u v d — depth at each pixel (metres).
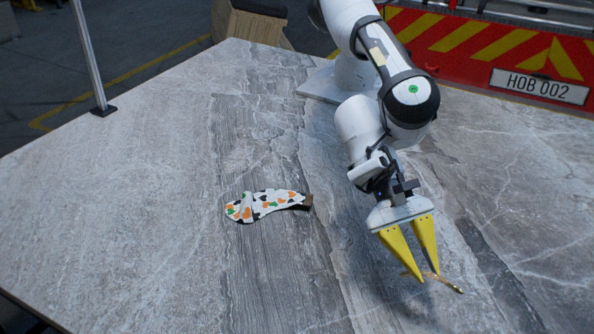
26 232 1.024
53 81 3.297
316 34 4.103
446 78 2.964
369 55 0.876
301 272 0.942
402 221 0.851
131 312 0.860
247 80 1.646
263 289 0.906
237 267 0.950
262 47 1.892
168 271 0.940
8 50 3.733
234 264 0.957
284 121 1.421
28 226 1.039
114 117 1.428
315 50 3.810
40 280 0.917
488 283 0.925
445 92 1.590
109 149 1.288
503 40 2.680
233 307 0.872
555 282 0.929
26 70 3.437
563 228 1.055
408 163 1.252
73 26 4.190
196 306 0.872
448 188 1.167
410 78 0.815
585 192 1.161
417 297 0.895
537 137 1.365
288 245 1.002
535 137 1.365
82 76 3.367
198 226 1.046
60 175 1.191
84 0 4.805
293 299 0.888
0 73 3.391
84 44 1.315
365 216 1.080
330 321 0.850
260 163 1.244
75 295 0.889
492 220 1.074
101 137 1.337
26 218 1.060
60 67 3.486
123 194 1.133
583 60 2.533
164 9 4.604
